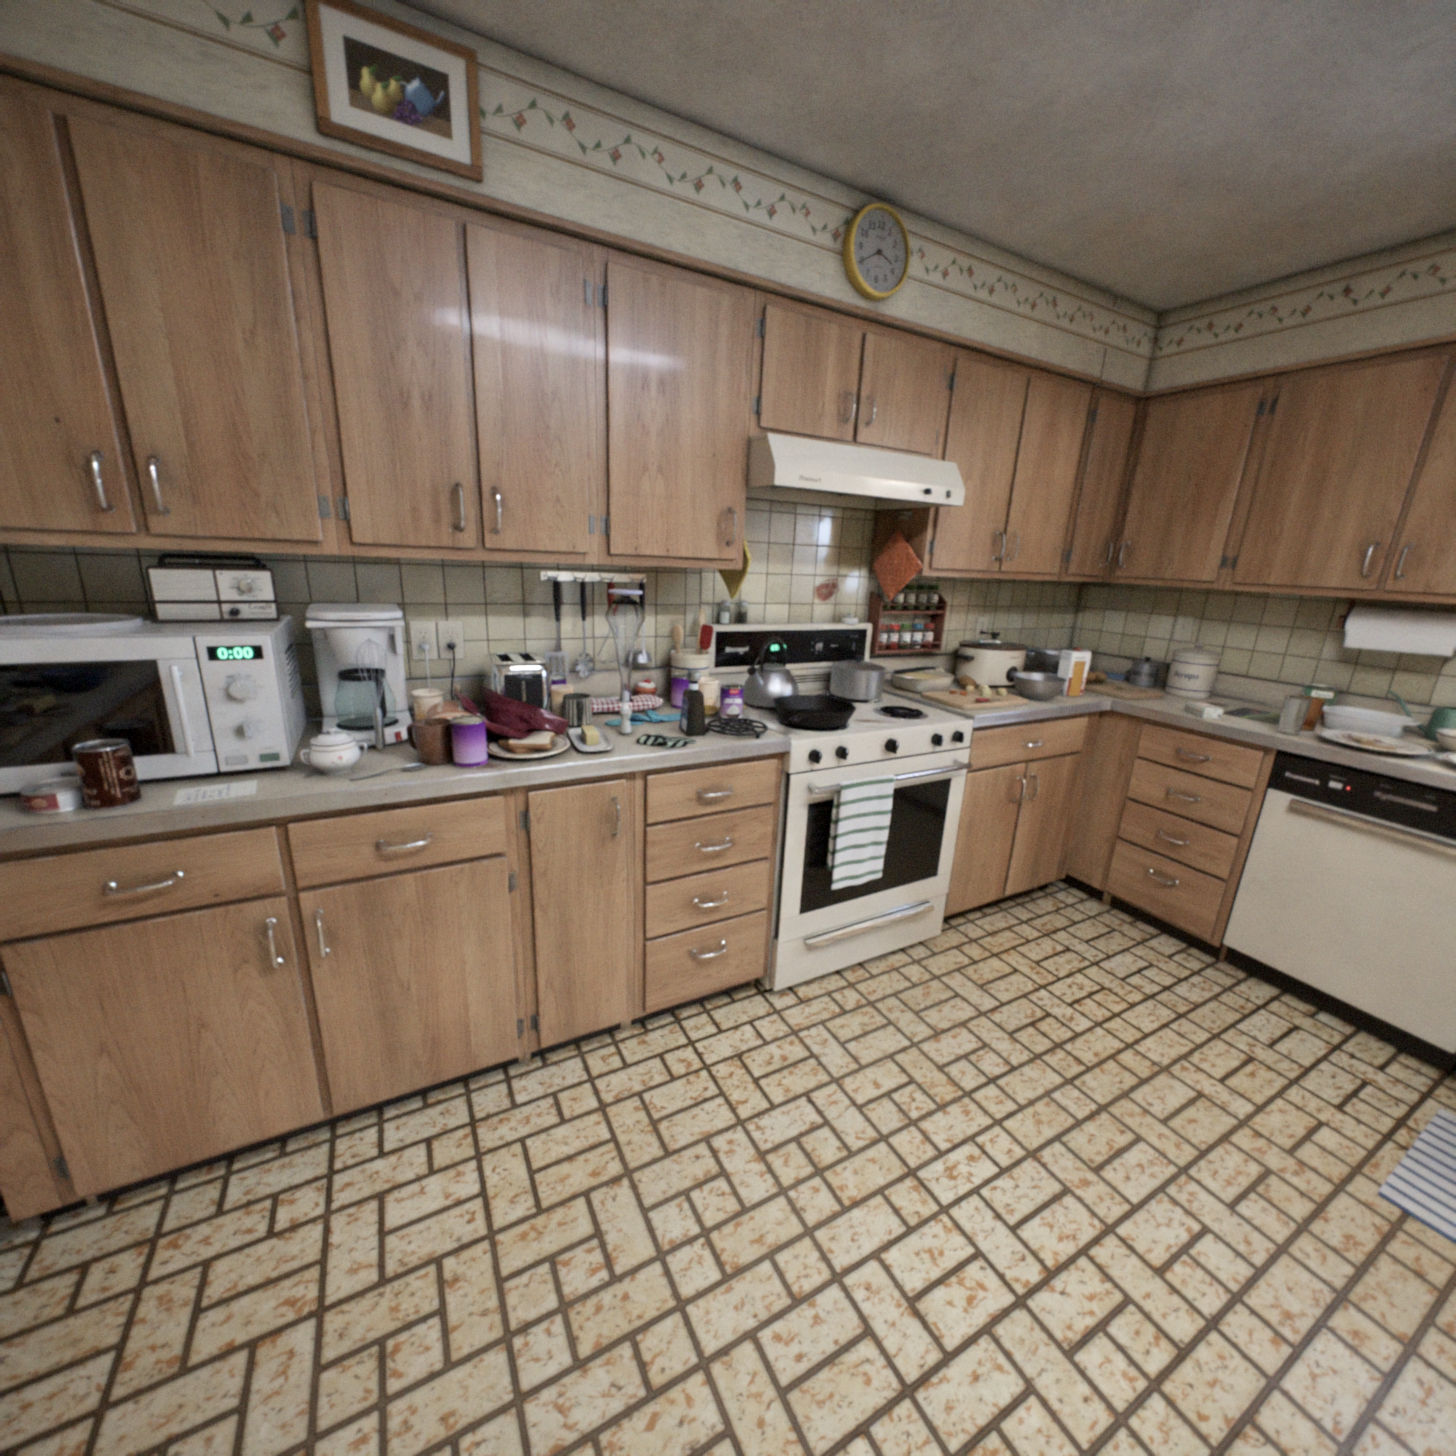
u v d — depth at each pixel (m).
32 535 1.202
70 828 1.089
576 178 1.457
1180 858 2.402
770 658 2.193
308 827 1.283
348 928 1.372
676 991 1.867
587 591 2.034
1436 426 1.923
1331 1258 1.362
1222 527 2.433
